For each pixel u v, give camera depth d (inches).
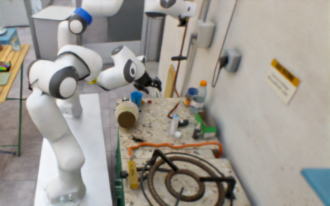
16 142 100.05
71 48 32.96
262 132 36.00
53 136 36.14
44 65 32.37
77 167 37.76
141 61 45.59
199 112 51.66
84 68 34.24
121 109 50.19
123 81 42.17
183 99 59.78
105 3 47.49
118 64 42.33
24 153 95.06
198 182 38.14
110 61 142.58
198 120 50.84
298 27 29.01
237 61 41.58
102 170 52.98
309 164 27.77
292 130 30.22
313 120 27.14
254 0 37.34
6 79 82.30
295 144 29.78
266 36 34.75
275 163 33.35
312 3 27.01
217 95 50.12
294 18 29.60
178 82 76.12
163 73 94.92
